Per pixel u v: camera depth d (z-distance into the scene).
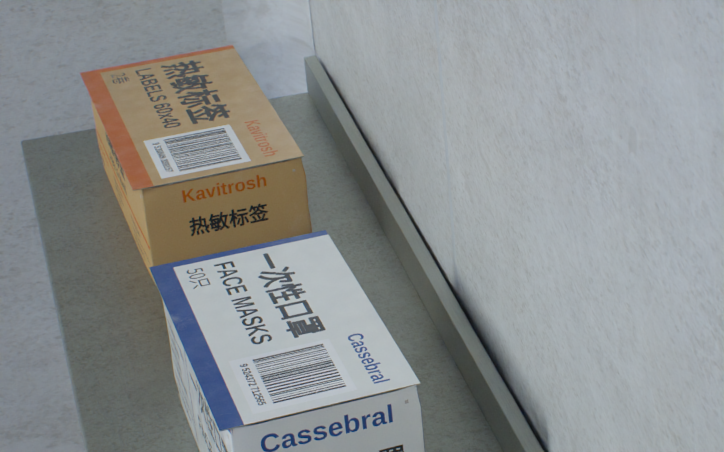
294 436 1.040
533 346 1.089
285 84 1.687
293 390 1.053
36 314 1.730
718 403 0.804
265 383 1.061
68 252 1.401
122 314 1.320
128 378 1.248
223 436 1.048
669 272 0.834
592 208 0.927
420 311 1.298
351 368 1.068
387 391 1.047
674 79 0.783
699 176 0.775
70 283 1.361
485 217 1.144
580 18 0.890
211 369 1.077
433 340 1.265
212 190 1.330
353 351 1.084
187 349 1.097
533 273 1.059
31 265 1.709
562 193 0.973
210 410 1.077
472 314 1.227
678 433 0.863
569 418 1.042
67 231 1.429
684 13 0.758
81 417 1.213
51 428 1.783
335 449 1.052
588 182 0.926
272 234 1.358
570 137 0.941
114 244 1.407
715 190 0.761
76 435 1.793
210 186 1.328
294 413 1.034
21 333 1.734
